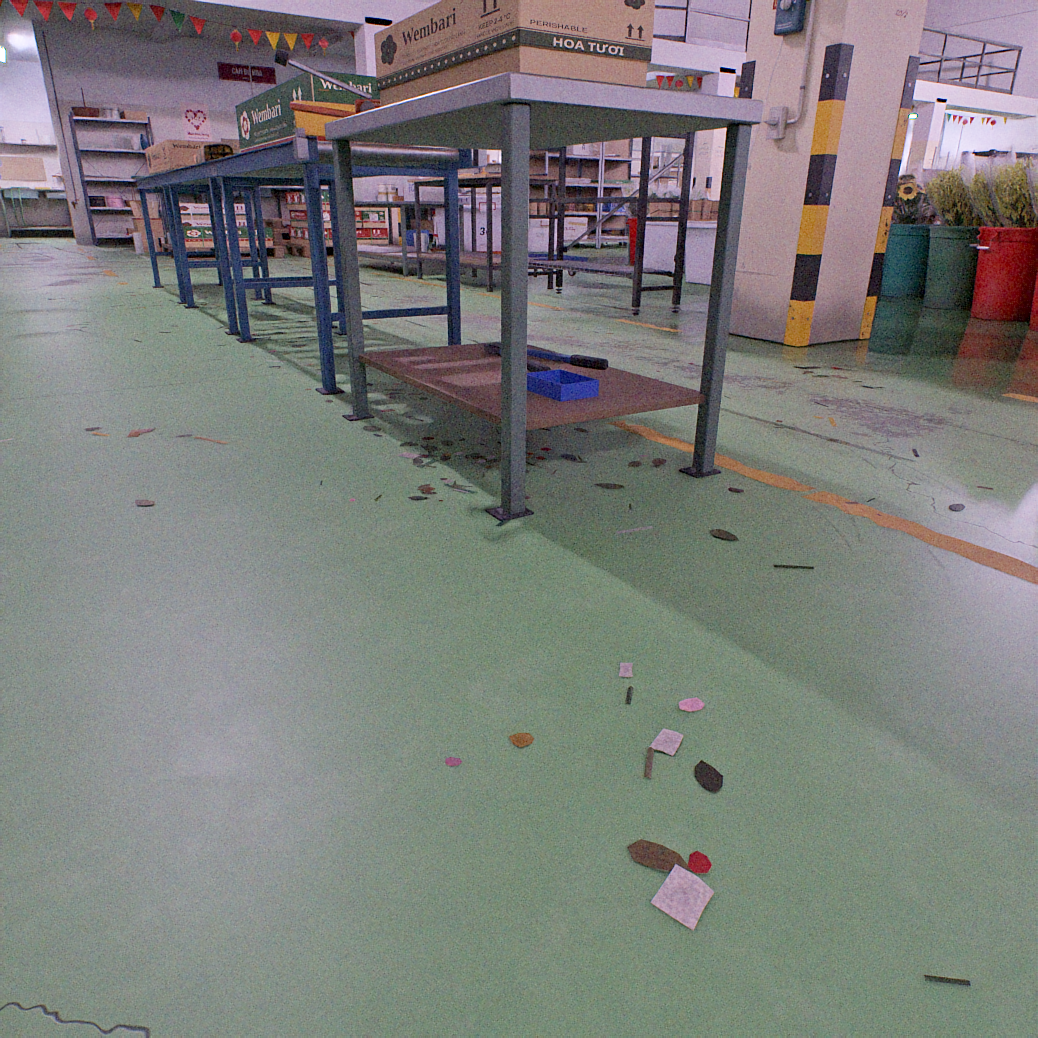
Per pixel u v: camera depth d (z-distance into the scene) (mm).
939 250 4663
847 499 1543
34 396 2311
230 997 556
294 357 2965
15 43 12067
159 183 4478
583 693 912
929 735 845
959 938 607
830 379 2674
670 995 561
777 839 702
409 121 1459
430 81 1435
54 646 997
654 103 1290
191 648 996
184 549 1285
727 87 12832
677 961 586
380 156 2193
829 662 981
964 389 2542
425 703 890
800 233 3190
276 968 577
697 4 20245
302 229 9300
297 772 779
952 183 4430
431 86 1435
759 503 1518
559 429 2021
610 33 1238
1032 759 809
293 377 2612
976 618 1092
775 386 2555
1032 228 3981
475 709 880
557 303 4822
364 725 851
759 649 1008
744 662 979
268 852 681
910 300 5217
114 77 11194
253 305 4554
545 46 1189
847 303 3402
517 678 940
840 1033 536
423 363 1929
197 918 617
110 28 10983
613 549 1303
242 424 2035
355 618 1074
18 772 774
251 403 2256
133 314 4113
